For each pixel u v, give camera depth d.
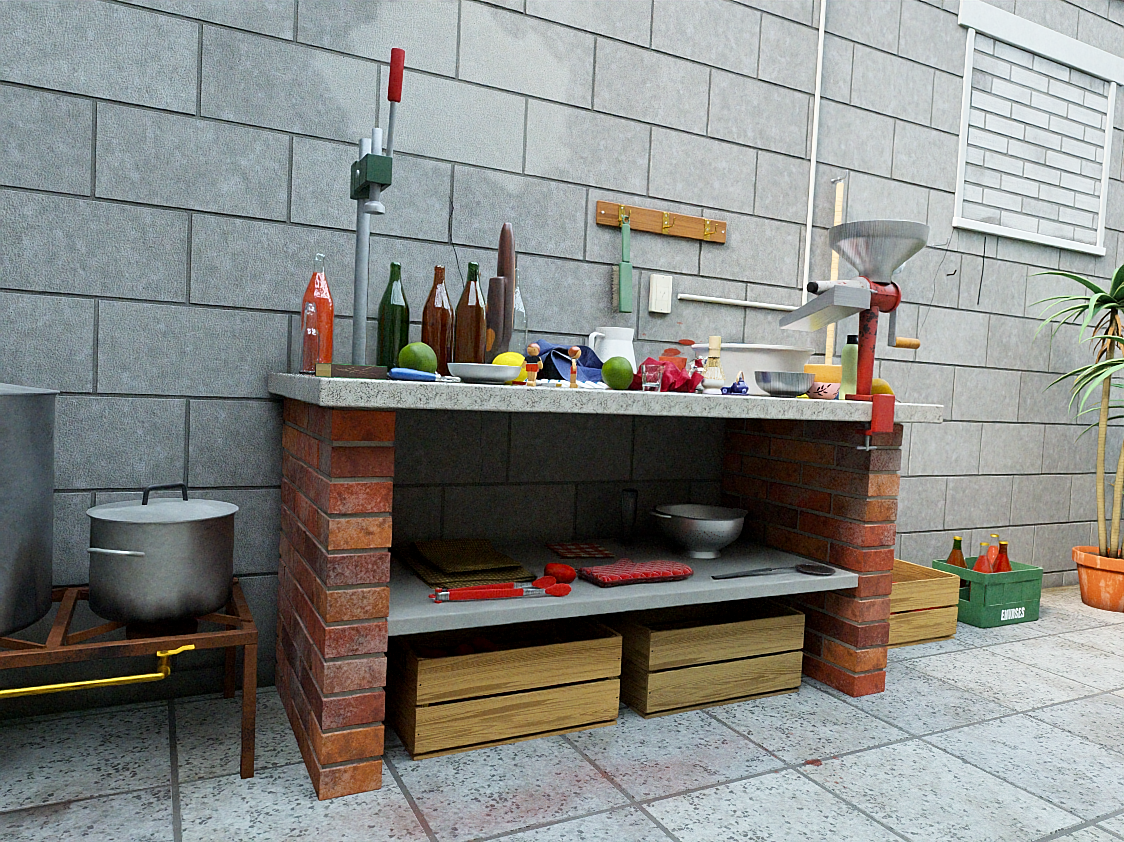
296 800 1.497
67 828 1.374
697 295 2.554
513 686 1.763
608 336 2.230
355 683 1.514
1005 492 3.342
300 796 1.512
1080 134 3.413
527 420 2.310
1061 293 3.426
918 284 3.018
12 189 1.717
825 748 1.827
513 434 2.293
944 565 2.981
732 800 1.578
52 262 1.756
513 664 1.760
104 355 1.814
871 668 2.162
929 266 3.038
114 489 1.843
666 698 1.958
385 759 1.678
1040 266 3.352
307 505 1.667
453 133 2.152
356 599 1.504
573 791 1.580
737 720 1.958
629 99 2.393
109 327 1.815
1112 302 3.108
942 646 2.625
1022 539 3.417
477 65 2.170
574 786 1.600
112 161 1.795
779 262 2.700
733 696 2.056
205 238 1.892
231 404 1.942
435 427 2.183
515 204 2.247
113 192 1.800
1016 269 3.278
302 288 2.000
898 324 2.983
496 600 1.713
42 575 1.526
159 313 1.859
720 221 2.562
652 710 1.941
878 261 1.962
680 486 2.574
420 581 1.839
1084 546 3.379
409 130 2.097
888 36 2.860
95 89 1.771
